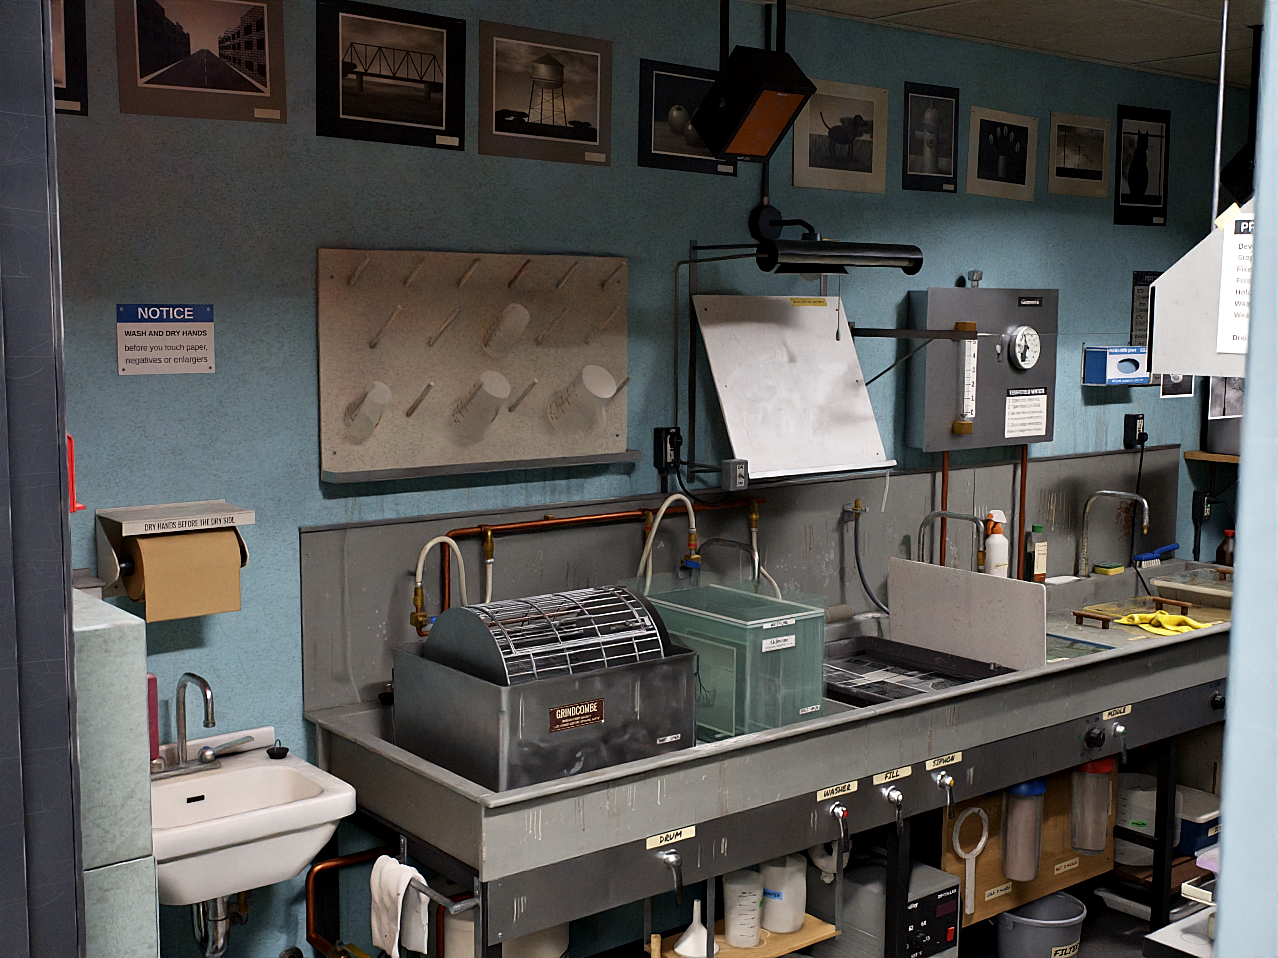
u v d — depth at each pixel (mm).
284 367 3206
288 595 3262
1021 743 3740
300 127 3176
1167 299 2197
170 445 3066
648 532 3784
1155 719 4109
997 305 4531
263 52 3108
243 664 3212
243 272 3128
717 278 3942
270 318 3175
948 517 4386
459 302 3434
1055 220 4808
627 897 2980
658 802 3005
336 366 3257
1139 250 5110
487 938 2787
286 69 3145
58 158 2875
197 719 3159
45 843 1232
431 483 3459
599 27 3631
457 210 3433
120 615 1360
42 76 1173
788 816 3244
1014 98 4624
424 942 2923
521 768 2934
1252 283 271
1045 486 4890
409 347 3365
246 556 3072
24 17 1161
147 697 1352
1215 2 3906
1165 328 2203
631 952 3892
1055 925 3973
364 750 3143
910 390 4421
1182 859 4483
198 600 2970
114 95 2930
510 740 2911
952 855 3875
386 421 3346
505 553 3593
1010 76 4602
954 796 3594
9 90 1159
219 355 3113
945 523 4529
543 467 3547
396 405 3358
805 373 4002
